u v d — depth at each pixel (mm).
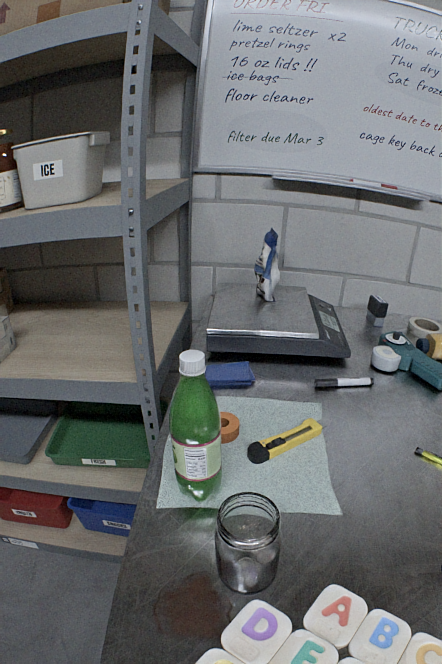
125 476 1108
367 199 1002
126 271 664
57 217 578
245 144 880
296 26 651
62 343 935
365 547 557
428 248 1097
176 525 549
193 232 1054
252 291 1038
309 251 1108
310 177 909
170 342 980
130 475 1114
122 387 839
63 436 1181
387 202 1007
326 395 833
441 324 1216
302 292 1068
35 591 1224
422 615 476
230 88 769
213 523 561
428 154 893
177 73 732
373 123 842
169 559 505
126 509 1467
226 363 887
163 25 420
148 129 834
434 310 1238
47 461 1103
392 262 1131
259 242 1086
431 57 694
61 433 1168
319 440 721
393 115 823
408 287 1186
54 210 571
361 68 734
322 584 504
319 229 1063
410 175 938
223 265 1129
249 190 981
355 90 779
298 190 986
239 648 408
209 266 1129
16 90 650
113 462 1104
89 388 836
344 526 583
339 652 431
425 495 645
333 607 471
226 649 405
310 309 981
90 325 1020
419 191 969
